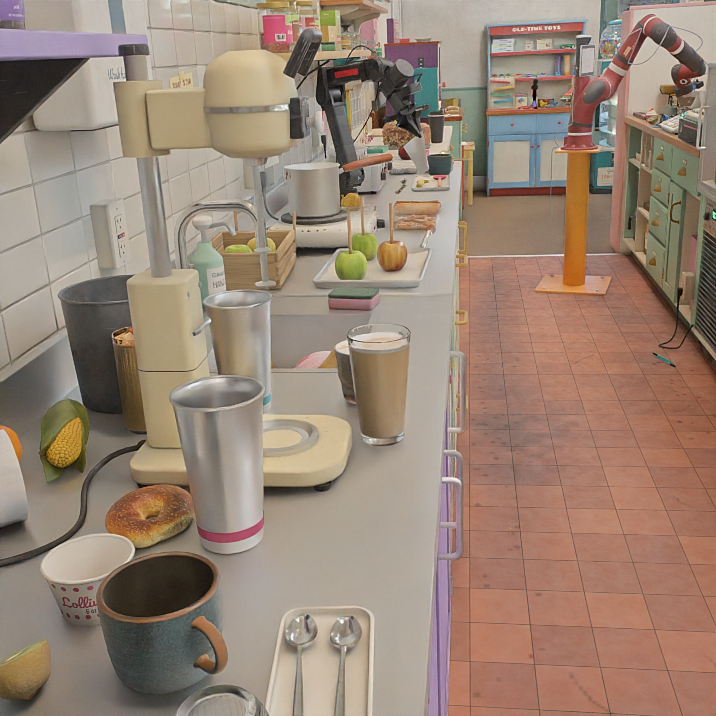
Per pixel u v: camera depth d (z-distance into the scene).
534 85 8.324
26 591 0.880
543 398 3.660
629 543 2.580
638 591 2.355
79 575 0.865
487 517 2.755
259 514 0.932
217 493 0.895
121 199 1.614
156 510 0.998
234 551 0.924
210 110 0.948
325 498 1.033
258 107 0.933
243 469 0.893
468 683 2.043
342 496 1.036
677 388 3.701
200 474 0.891
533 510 2.784
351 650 0.763
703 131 3.839
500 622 2.252
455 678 2.061
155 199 1.021
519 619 2.261
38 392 1.305
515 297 5.147
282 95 0.945
